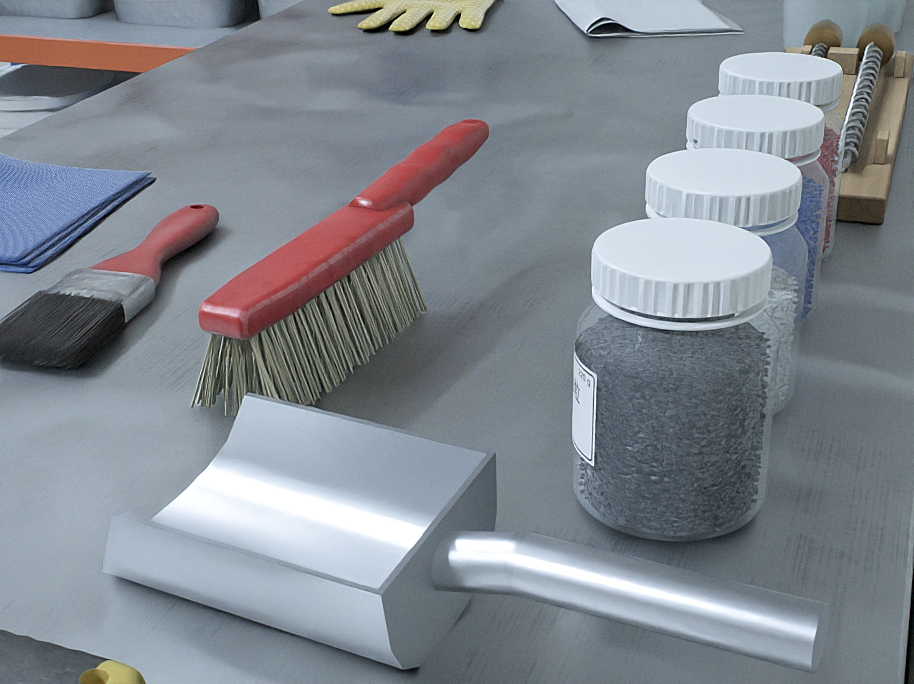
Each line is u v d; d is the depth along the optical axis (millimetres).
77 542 551
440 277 798
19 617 506
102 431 635
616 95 1156
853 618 497
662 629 434
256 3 2696
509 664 477
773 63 790
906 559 531
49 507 575
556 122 1085
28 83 2741
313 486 546
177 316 753
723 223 552
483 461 497
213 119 1109
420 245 845
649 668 474
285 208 911
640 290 506
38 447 622
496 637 491
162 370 692
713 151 639
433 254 831
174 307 764
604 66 1247
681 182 599
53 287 750
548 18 1438
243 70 1255
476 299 767
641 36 1352
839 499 571
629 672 472
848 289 772
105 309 722
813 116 689
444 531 474
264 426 549
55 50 2448
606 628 494
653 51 1297
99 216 895
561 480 588
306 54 1308
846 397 654
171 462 608
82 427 638
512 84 1194
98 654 485
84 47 2425
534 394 662
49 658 442
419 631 471
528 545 454
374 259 716
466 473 510
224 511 557
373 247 700
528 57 1283
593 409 535
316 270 655
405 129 1074
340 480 540
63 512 571
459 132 803
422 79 1215
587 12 1386
